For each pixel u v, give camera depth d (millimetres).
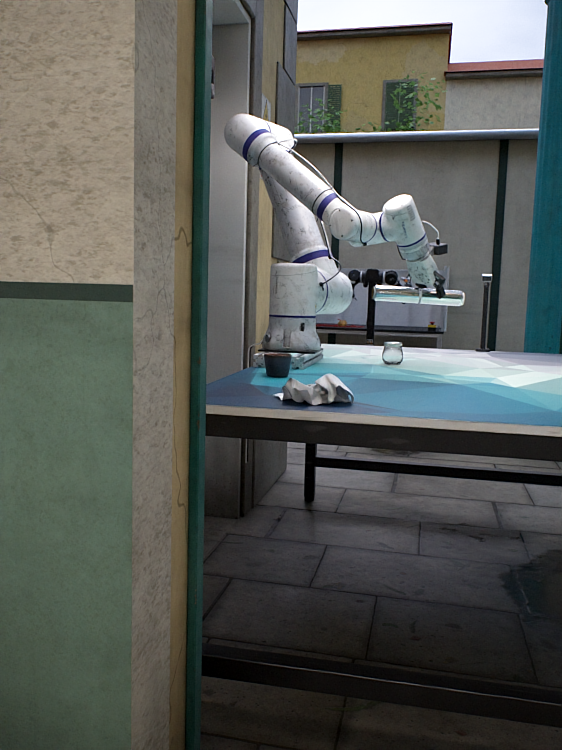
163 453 881
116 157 754
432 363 2376
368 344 5647
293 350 2166
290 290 2166
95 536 808
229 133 2320
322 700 1649
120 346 776
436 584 2342
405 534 2832
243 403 1381
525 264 6483
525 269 6488
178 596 966
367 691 1360
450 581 2371
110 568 808
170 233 865
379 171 6693
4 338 808
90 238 771
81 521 810
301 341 2170
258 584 2300
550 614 2141
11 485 827
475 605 2189
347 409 1344
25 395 810
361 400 1468
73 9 748
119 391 782
